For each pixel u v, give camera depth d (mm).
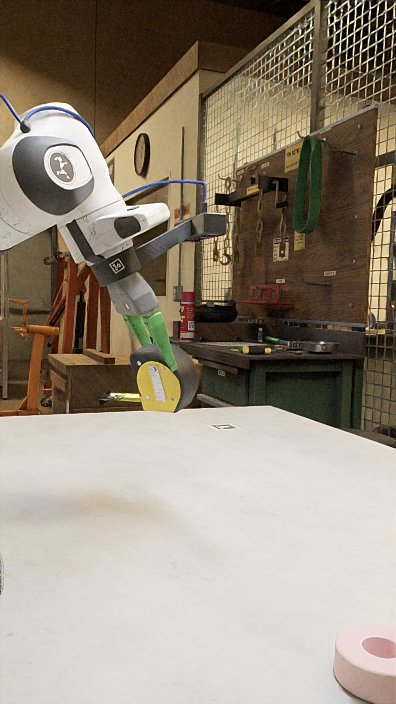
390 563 671
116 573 627
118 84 7545
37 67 7181
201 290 4136
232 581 616
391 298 4824
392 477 1014
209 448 1184
